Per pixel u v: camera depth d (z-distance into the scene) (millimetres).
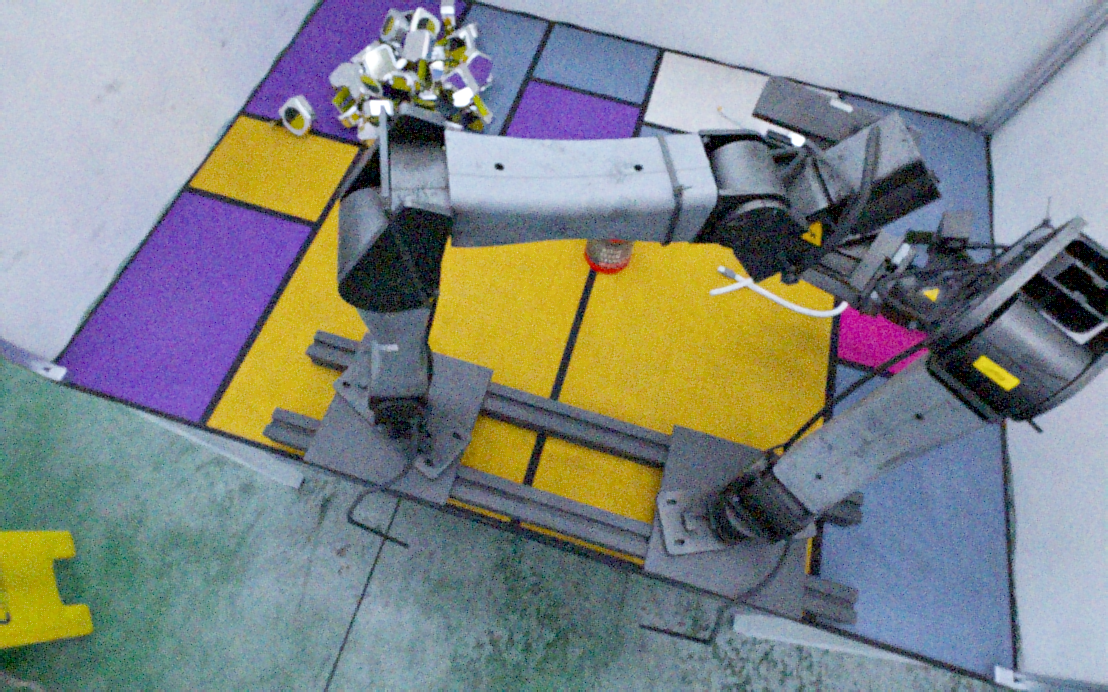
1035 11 890
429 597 1473
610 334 847
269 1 997
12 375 1668
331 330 828
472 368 764
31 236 714
